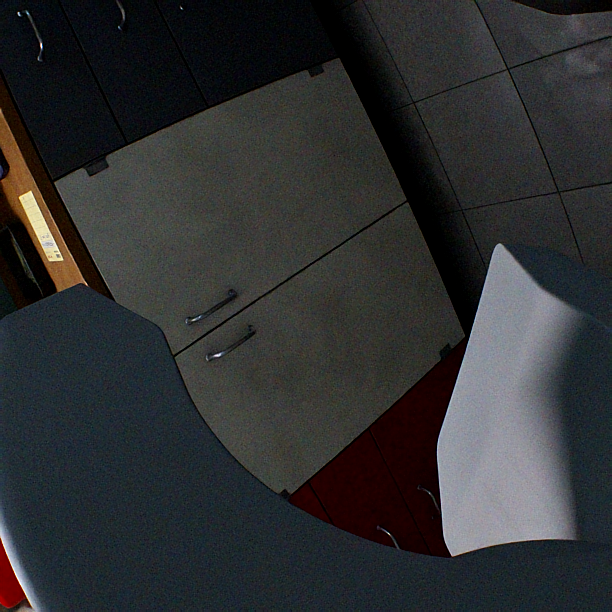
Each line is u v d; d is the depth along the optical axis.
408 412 1.553
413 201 1.684
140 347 0.079
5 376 0.074
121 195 1.163
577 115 1.211
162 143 1.214
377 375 1.500
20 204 1.201
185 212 1.239
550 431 0.101
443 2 1.291
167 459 0.060
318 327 1.409
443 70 1.401
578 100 1.189
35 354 0.079
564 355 0.096
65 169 1.100
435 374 1.612
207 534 0.052
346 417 1.443
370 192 1.514
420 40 1.398
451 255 1.706
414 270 1.585
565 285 0.101
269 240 1.347
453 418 0.144
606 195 1.259
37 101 1.067
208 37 1.279
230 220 1.296
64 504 0.054
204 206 1.263
